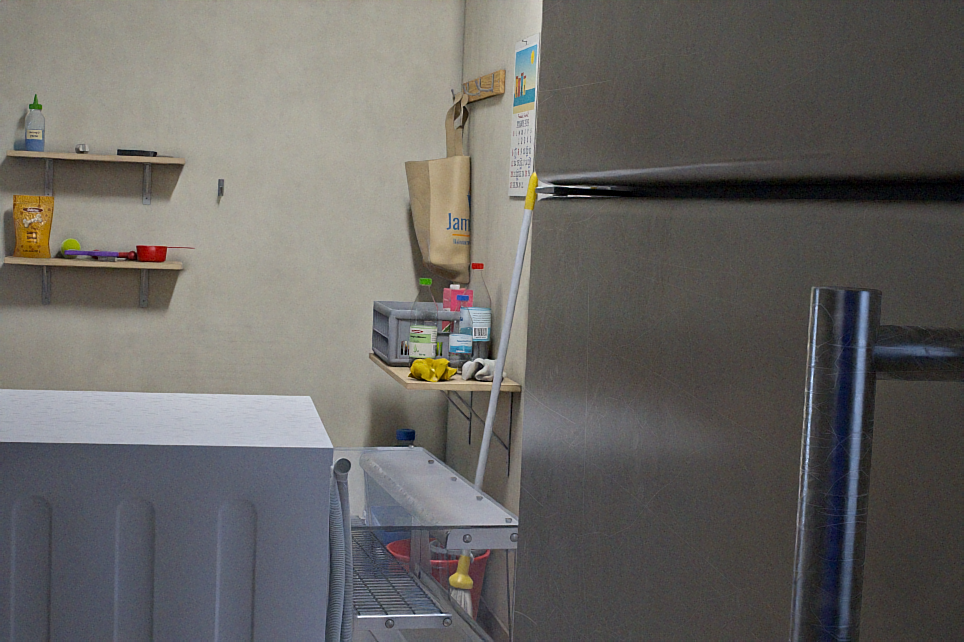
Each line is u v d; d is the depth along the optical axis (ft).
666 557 2.636
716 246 2.440
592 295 3.142
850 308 1.554
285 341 17.164
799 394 2.104
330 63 17.007
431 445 17.590
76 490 7.432
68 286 16.651
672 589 2.601
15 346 16.593
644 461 2.772
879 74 1.890
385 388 17.431
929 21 1.767
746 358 2.300
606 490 3.003
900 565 1.801
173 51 16.663
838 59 2.009
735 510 2.326
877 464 1.867
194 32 16.690
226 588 7.603
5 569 7.406
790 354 2.138
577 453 3.221
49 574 7.450
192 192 16.829
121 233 16.715
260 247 17.024
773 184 2.539
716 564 2.399
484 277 15.763
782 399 2.162
